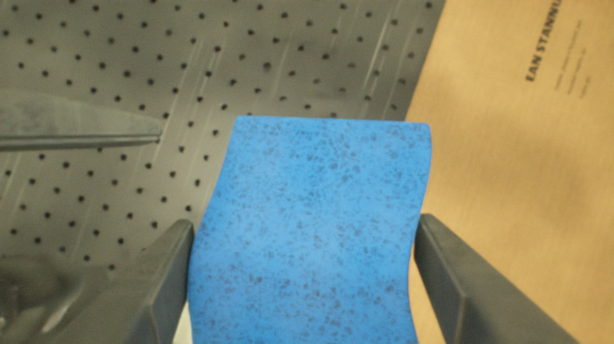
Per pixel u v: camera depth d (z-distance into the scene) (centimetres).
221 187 14.5
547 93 41.8
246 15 44.0
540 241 41.2
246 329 13.2
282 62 43.6
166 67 44.1
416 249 15.1
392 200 14.0
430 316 41.3
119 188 43.8
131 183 43.7
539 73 41.9
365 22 43.3
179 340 42.8
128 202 43.7
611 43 41.7
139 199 43.6
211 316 13.4
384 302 13.1
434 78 42.3
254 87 43.6
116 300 10.8
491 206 41.5
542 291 40.9
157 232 43.4
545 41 42.0
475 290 10.9
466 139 41.9
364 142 14.5
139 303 10.7
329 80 43.2
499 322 9.7
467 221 41.6
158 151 43.8
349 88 43.1
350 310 13.1
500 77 42.0
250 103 43.5
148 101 44.0
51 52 44.8
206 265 13.8
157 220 43.4
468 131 42.0
